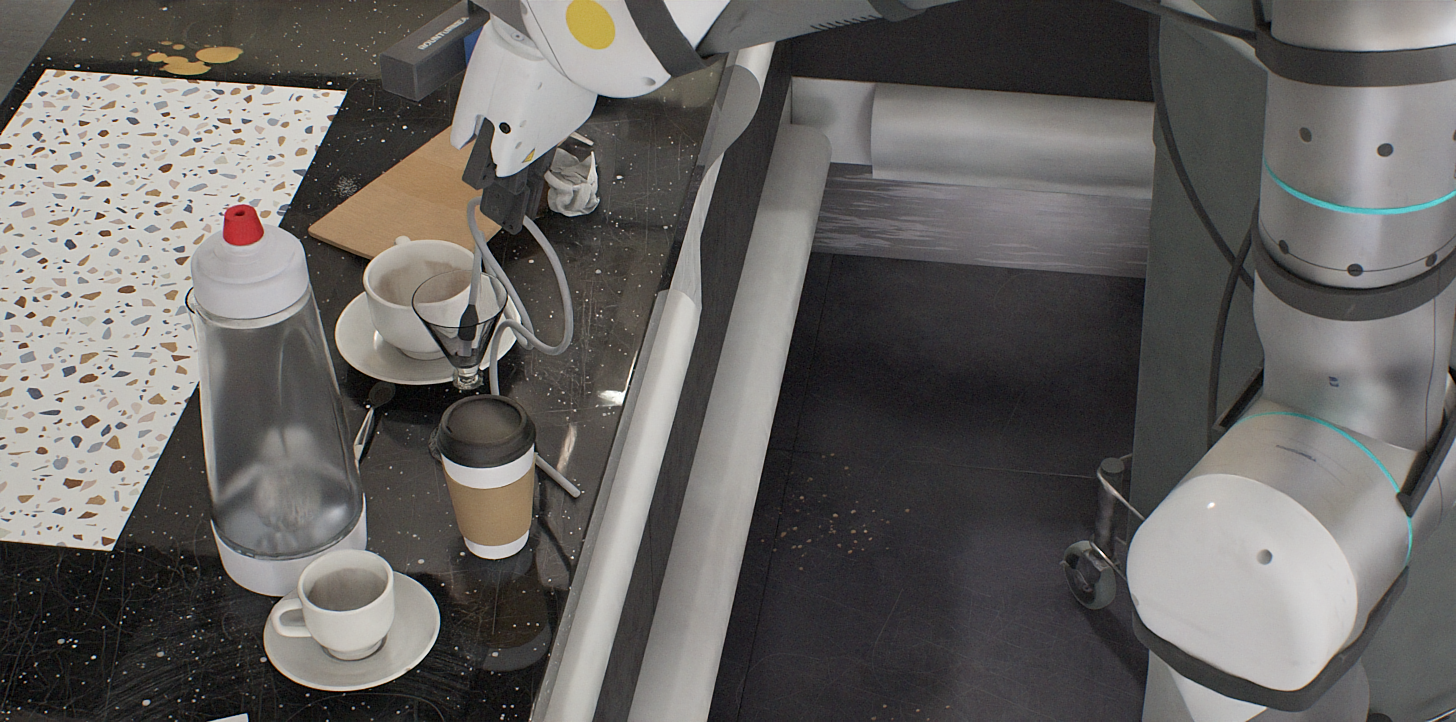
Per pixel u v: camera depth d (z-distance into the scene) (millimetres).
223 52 2238
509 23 1468
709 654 2472
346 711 1599
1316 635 1268
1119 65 3210
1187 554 1290
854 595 3023
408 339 1842
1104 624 2979
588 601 1735
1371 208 1223
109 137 2128
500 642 1646
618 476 1837
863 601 3014
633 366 1876
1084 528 3113
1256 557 1263
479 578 1695
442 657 1636
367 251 1986
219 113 2156
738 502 2643
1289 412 1339
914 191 3492
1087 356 3386
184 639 1652
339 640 1601
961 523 3123
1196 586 1298
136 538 1730
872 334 3429
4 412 1838
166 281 1964
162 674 1626
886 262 3561
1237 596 1283
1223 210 2465
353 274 1972
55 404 1845
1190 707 1359
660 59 1296
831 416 3291
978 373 3359
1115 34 3183
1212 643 1312
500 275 1739
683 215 2047
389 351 1881
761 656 2943
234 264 1548
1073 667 2923
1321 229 1241
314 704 1604
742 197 2901
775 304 2909
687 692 2420
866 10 1248
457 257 1887
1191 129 2474
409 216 2025
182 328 1916
